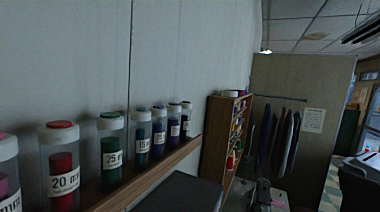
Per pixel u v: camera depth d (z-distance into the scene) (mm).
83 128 222
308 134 2032
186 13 422
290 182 2179
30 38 160
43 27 167
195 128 614
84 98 217
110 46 239
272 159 1936
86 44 208
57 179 158
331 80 1878
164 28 349
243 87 1726
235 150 1335
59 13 177
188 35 451
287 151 1636
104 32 227
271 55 2098
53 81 182
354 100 4994
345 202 1651
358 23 2392
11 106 155
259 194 1160
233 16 875
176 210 351
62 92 192
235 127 1174
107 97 249
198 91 583
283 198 1524
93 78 224
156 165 275
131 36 273
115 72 255
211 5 568
